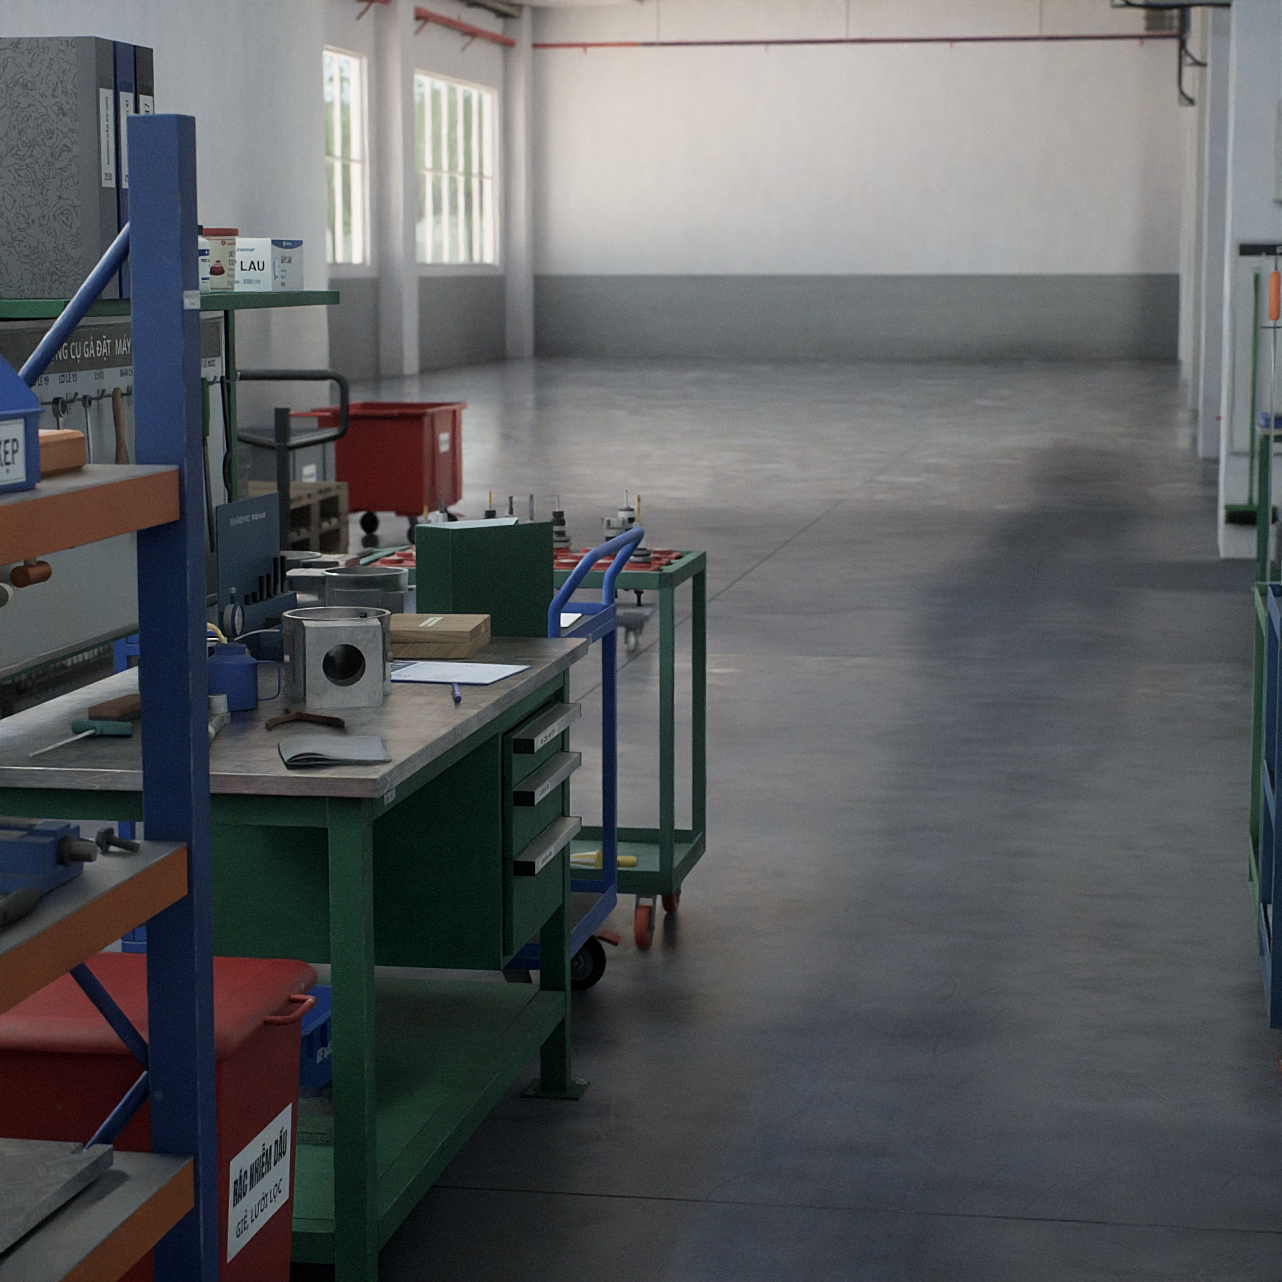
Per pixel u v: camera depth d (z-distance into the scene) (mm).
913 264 47710
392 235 40362
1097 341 47357
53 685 9528
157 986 3299
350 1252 4092
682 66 47953
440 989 5451
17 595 4445
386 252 40407
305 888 5014
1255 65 14978
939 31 47173
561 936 5430
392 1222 4217
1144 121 46798
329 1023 4793
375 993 5422
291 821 4028
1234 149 15047
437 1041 5087
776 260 48085
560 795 5355
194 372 3237
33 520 2802
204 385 5165
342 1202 4084
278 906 5027
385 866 4985
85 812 4079
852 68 47484
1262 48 14961
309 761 4076
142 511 3103
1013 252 47410
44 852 2992
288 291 5195
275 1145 3783
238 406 15245
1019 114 47120
